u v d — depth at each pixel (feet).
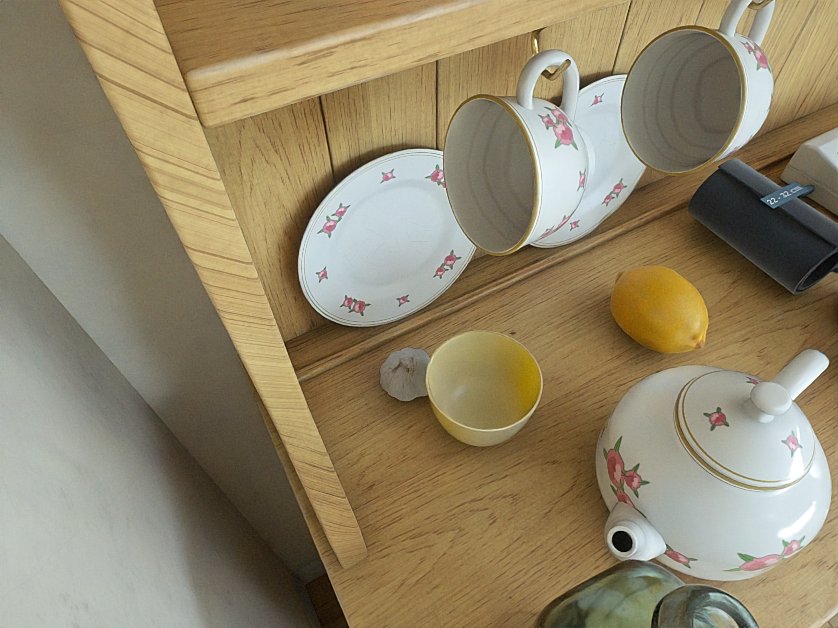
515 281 1.936
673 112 1.283
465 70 1.407
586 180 0.974
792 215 1.767
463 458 1.553
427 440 1.588
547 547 1.403
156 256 1.476
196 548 1.660
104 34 0.482
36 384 1.061
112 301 1.506
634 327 1.666
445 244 1.773
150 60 0.514
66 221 1.290
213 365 1.892
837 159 2.062
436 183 1.577
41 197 1.225
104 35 0.483
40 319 1.235
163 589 1.241
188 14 0.633
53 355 1.214
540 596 1.334
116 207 1.325
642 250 2.040
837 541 1.403
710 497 1.144
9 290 1.138
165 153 0.581
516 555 1.392
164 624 1.159
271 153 1.296
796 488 1.143
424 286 1.835
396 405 1.660
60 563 0.859
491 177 1.147
